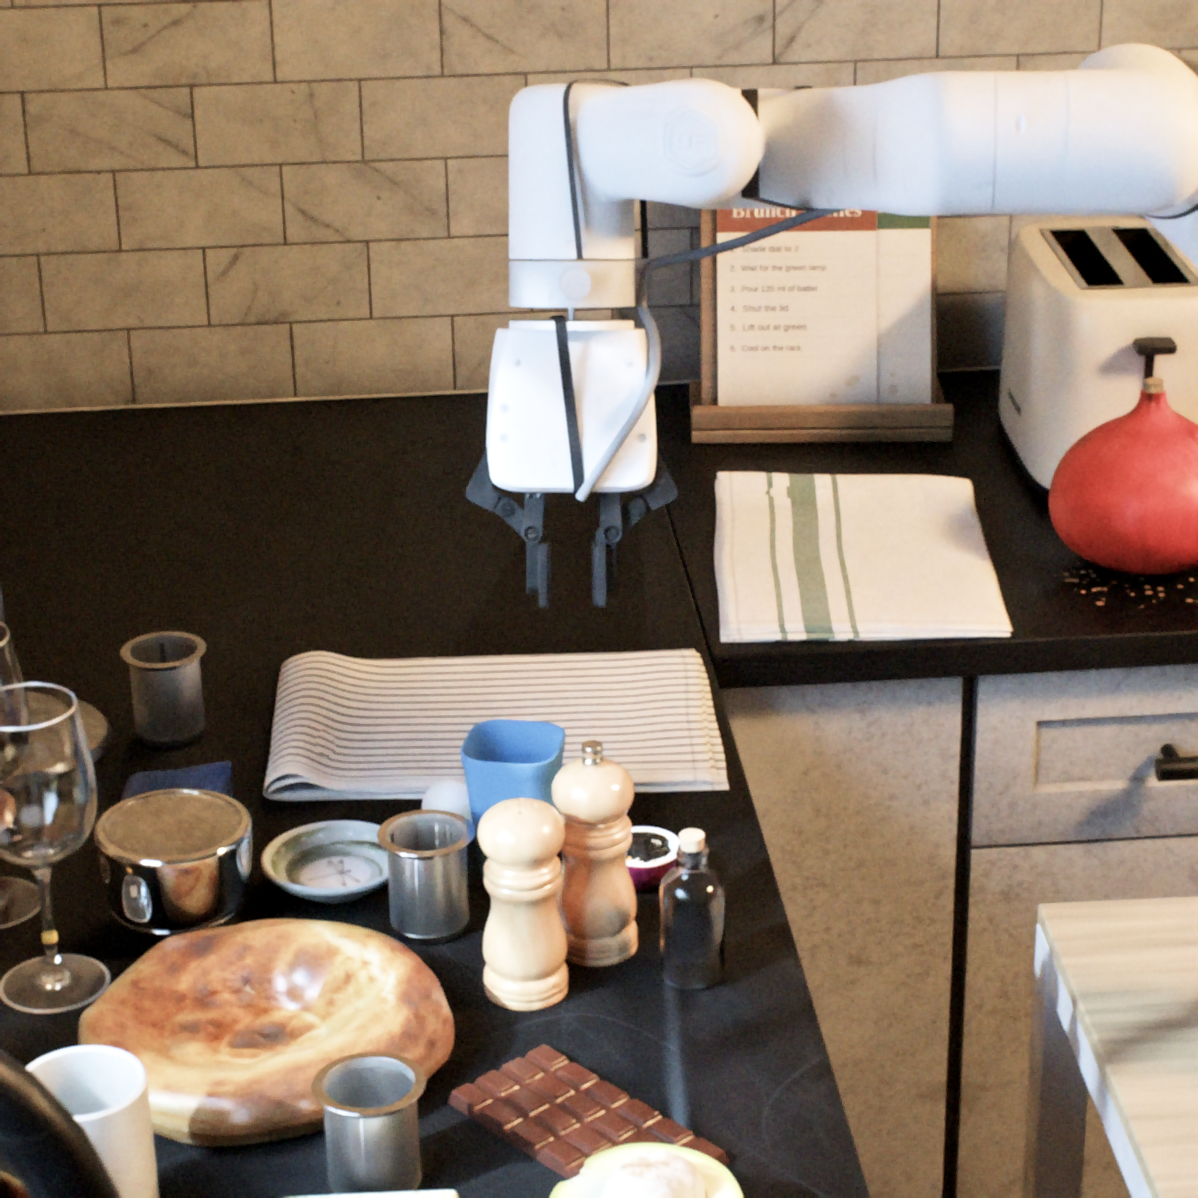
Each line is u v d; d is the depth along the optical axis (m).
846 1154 1.583
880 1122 2.407
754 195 1.688
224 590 2.320
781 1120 1.615
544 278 1.673
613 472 1.701
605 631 2.233
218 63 2.596
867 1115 2.403
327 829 1.901
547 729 1.863
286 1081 1.583
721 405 2.641
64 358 2.698
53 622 2.267
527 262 1.679
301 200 2.655
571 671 2.152
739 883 1.864
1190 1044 1.916
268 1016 1.698
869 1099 2.397
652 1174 1.448
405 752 2.033
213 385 2.722
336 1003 1.683
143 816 1.810
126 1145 1.472
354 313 2.704
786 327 2.635
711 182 1.641
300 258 2.678
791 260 2.631
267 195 2.650
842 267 2.630
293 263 2.679
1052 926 2.061
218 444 2.630
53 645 2.227
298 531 2.433
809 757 2.258
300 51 2.597
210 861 1.762
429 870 1.775
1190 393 2.395
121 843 1.778
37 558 2.389
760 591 2.279
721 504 2.451
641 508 1.717
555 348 1.687
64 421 2.694
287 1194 1.558
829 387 2.637
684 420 2.666
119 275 2.670
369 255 2.682
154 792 1.835
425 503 2.487
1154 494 2.234
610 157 1.653
